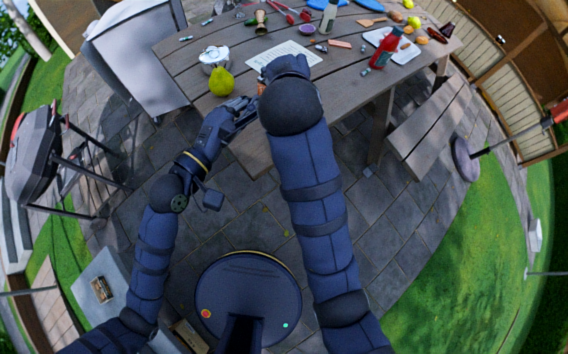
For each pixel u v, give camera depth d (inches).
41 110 13.25
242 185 46.57
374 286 44.36
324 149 7.47
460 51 64.49
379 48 18.53
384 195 49.79
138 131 46.70
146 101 37.64
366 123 54.20
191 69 19.13
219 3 47.37
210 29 21.22
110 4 36.14
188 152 11.52
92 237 38.66
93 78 49.90
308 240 8.87
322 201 7.95
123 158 44.64
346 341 7.90
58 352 2.83
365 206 48.54
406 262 46.52
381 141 40.53
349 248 9.39
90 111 46.44
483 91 67.98
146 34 21.27
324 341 8.84
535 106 37.09
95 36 14.52
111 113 47.23
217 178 46.31
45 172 15.52
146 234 10.22
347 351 7.26
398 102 58.36
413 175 33.16
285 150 7.55
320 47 21.00
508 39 47.82
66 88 47.48
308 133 7.34
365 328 8.34
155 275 10.72
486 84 63.12
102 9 32.19
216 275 32.21
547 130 34.81
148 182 44.17
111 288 22.10
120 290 22.35
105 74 25.32
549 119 15.25
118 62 23.26
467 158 53.98
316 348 39.51
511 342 40.69
